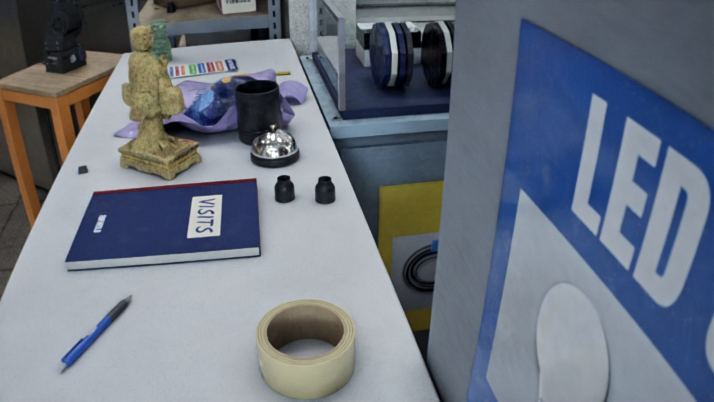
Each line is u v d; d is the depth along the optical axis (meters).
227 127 1.082
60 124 1.503
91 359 0.587
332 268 0.733
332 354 0.537
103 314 0.653
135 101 0.913
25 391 0.539
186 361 0.591
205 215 0.815
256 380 0.570
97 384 0.556
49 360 0.582
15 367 0.568
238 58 1.542
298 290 0.696
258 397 0.550
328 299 0.681
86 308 0.661
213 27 1.783
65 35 1.621
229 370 0.581
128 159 0.973
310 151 1.029
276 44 1.658
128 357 0.593
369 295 0.687
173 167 0.945
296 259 0.751
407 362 0.590
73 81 1.534
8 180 2.997
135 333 0.626
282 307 0.597
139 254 0.733
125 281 0.709
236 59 1.534
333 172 0.959
